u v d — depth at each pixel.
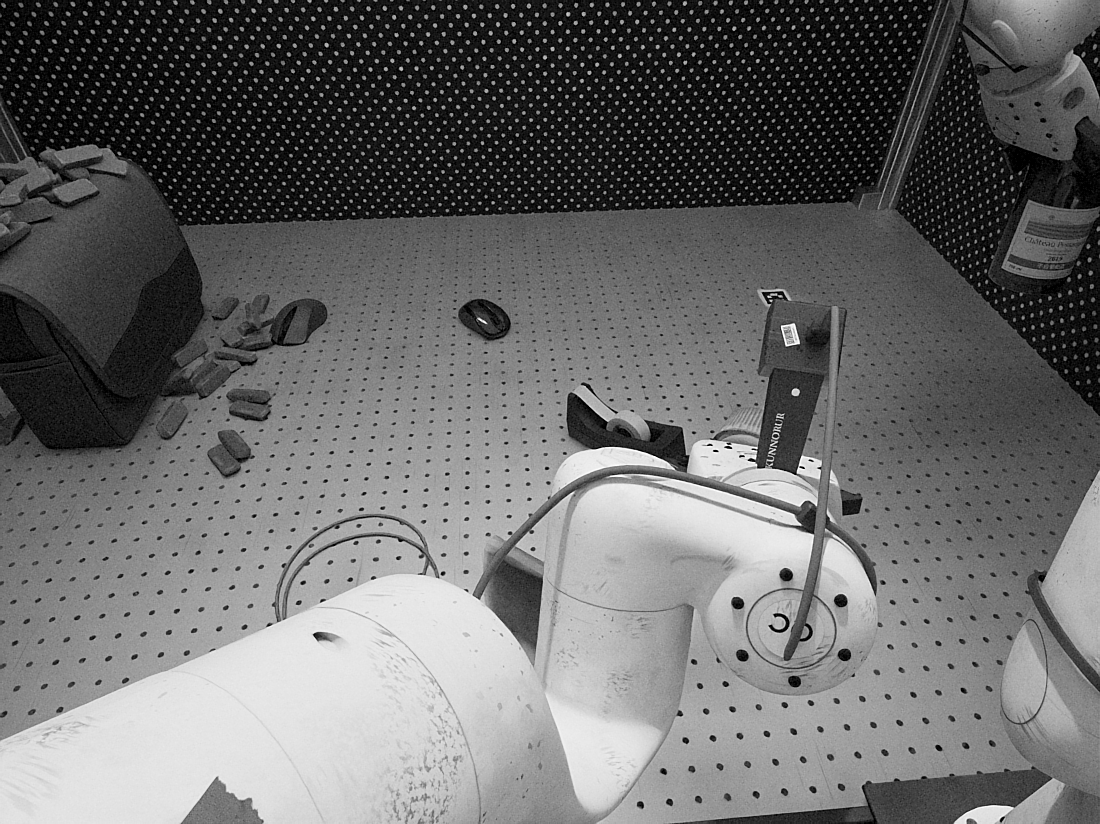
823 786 0.600
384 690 0.159
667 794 0.595
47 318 0.762
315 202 1.349
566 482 0.313
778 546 0.289
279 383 1.002
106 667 0.679
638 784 0.601
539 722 0.191
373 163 1.307
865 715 0.646
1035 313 1.059
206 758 0.127
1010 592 0.745
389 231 1.344
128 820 0.113
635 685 0.308
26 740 0.126
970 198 1.191
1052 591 0.346
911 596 0.741
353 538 0.796
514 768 0.180
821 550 0.282
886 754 0.624
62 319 0.781
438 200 1.367
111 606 0.729
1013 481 0.864
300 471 0.873
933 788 0.565
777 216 1.394
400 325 1.110
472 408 0.963
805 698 0.657
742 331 1.100
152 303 0.945
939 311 1.143
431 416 0.950
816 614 0.284
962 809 0.553
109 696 0.143
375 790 0.143
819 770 0.609
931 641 0.702
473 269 1.239
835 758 0.617
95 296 0.836
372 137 1.274
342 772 0.140
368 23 1.148
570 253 1.282
